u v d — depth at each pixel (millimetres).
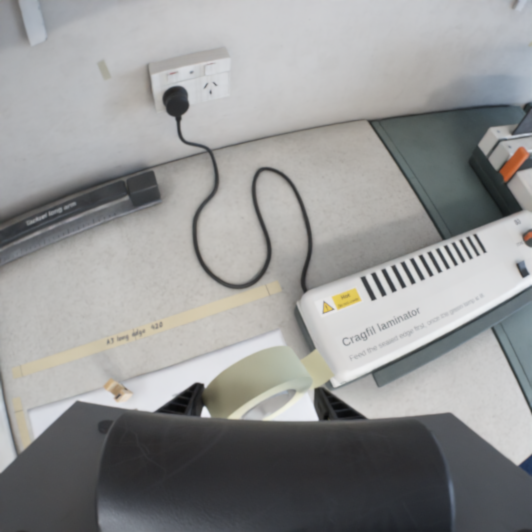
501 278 545
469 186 747
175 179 627
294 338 544
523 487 69
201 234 590
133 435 58
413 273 520
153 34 415
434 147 778
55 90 400
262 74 570
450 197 721
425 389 542
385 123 783
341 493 56
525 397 565
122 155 577
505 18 629
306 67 594
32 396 419
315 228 632
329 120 746
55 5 297
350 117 763
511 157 633
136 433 59
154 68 447
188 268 561
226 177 647
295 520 52
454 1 555
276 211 634
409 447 65
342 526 52
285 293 572
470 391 551
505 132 686
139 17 381
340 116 748
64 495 53
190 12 412
